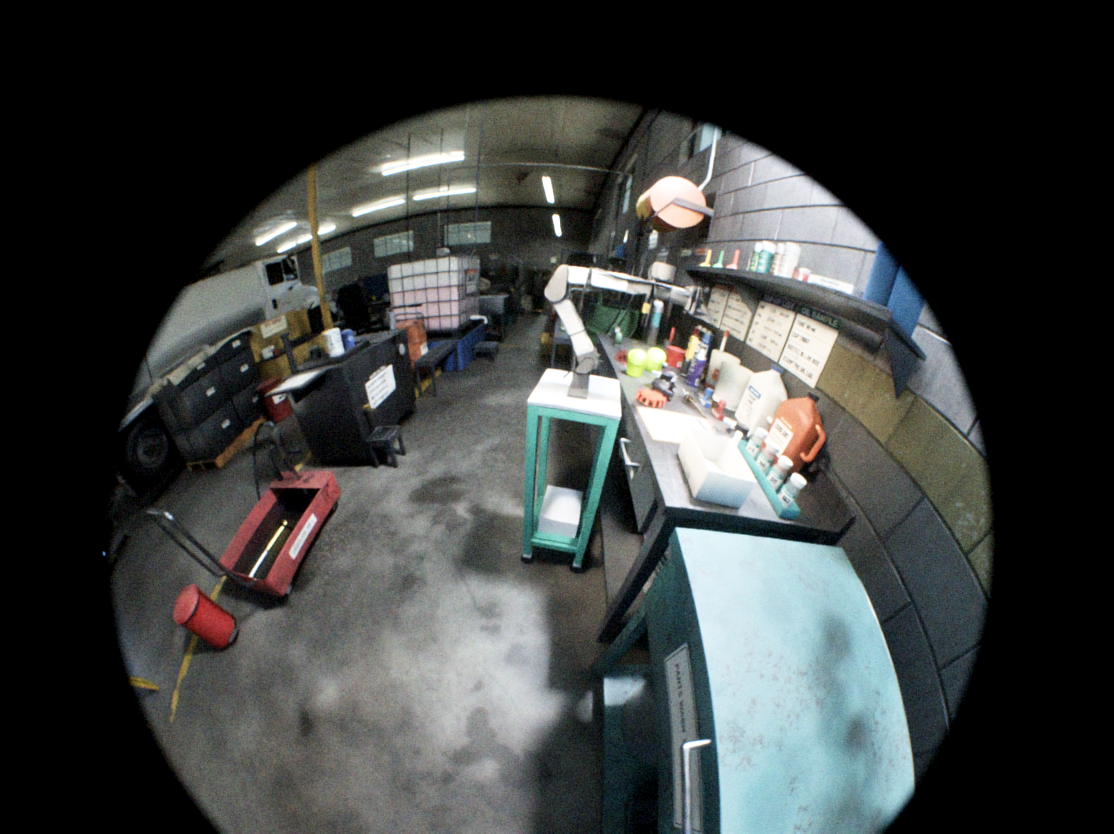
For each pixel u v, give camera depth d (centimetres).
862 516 57.9
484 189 575.7
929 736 19.6
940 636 26.2
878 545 51.3
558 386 98.0
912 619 36.3
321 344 290.4
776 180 41.7
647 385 111.9
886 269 18.6
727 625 41.6
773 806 22.4
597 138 227.9
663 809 38.4
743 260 92.9
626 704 101.2
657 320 155.5
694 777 33.5
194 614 76.2
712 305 134.6
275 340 234.0
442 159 308.1
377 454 204.3
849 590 47.3
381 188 406.2
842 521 63.9
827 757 25.4
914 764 20.0
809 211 38.2
